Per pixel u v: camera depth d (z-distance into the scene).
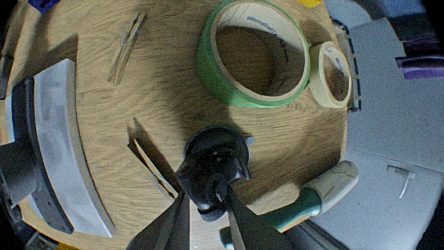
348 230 0.596
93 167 0.107
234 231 0.076
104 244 0.109
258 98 0.092
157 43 0.116
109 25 0.100
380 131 0.436
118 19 0.102
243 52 0.137
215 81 0.093
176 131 0.128
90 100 0.103
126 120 0.115
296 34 0.099
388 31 0.256
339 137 0.190
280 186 0.163
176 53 0.122
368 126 0.515
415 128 0.210
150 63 0.117
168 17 0.115
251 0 0.086
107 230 0.097
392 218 0.259
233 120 0.140
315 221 0.991
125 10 0.102
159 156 0.125
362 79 0.517
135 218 0.122
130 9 0.103
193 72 0.127
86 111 0.103
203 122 0.133
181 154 0.130
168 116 0.125
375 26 0.322
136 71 0.114
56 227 0.063
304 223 1.110
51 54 0.078
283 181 0.163
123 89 0.112
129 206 0.119
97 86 0.104
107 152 0.112
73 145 0.088
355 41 0.490
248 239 0.054
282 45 0.122
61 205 0.078
